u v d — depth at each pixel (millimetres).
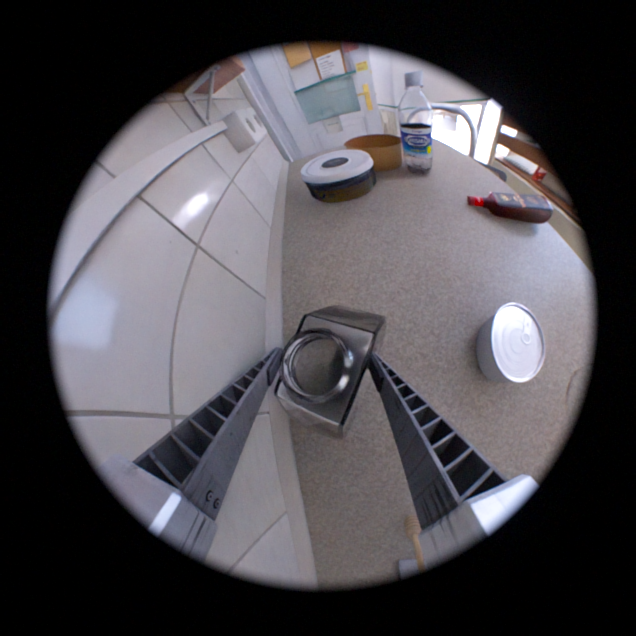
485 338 142
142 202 76
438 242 227
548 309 126
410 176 298
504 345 119
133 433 52
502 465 95
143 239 82
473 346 168
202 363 130
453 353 176
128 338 68
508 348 116
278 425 196
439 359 180
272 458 167
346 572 91
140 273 82
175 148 86
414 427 51
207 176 151
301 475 178
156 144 74
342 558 103
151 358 83
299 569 91
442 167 282
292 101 591
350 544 111
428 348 189
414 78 111
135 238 75
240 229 221
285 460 178
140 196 73
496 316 130
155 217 91
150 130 65
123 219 63
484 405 137
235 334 181
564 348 101
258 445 157
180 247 122
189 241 133
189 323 126
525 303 146
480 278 187
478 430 128
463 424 140
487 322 153
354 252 268
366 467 161
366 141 337
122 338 64
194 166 127
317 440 192
